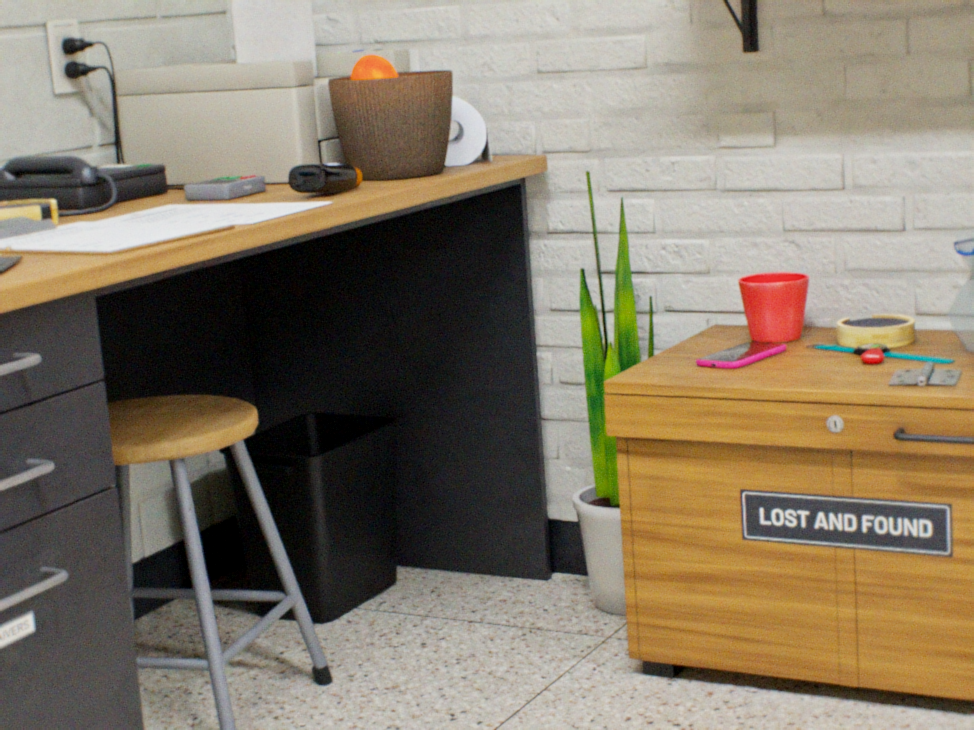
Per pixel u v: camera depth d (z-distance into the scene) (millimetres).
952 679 2476
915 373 2493
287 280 3329
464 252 3137
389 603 3139
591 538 2976
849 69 2800
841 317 2894
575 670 2766
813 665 2571
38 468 1962
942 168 2764
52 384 2035
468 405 3198
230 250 2276
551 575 3207
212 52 3290
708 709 2581
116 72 2962
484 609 3073
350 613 3102
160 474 3200
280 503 3022
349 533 3077
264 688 2786
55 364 2038
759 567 2580
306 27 3085
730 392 2521
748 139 2900
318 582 3033
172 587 3236
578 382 3140
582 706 2625
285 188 2782
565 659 2815
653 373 2638
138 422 2571
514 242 3086
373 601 3156
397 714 2645
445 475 3252
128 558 2793
